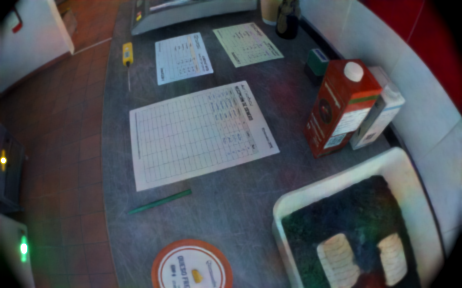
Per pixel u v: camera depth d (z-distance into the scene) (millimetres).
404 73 373
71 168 1396
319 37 631
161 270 291
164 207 416
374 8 383
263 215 403
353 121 352
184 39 680
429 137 340
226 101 536
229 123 504
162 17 680
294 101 535
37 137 1557
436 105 301
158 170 452
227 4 707
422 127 357
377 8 373
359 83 291
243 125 500
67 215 1214
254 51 634
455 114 251
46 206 1236
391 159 362
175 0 653
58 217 1201
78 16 2803
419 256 278
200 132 495
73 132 1560
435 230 246
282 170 447
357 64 293
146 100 553
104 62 1983
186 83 576
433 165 335
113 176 450
